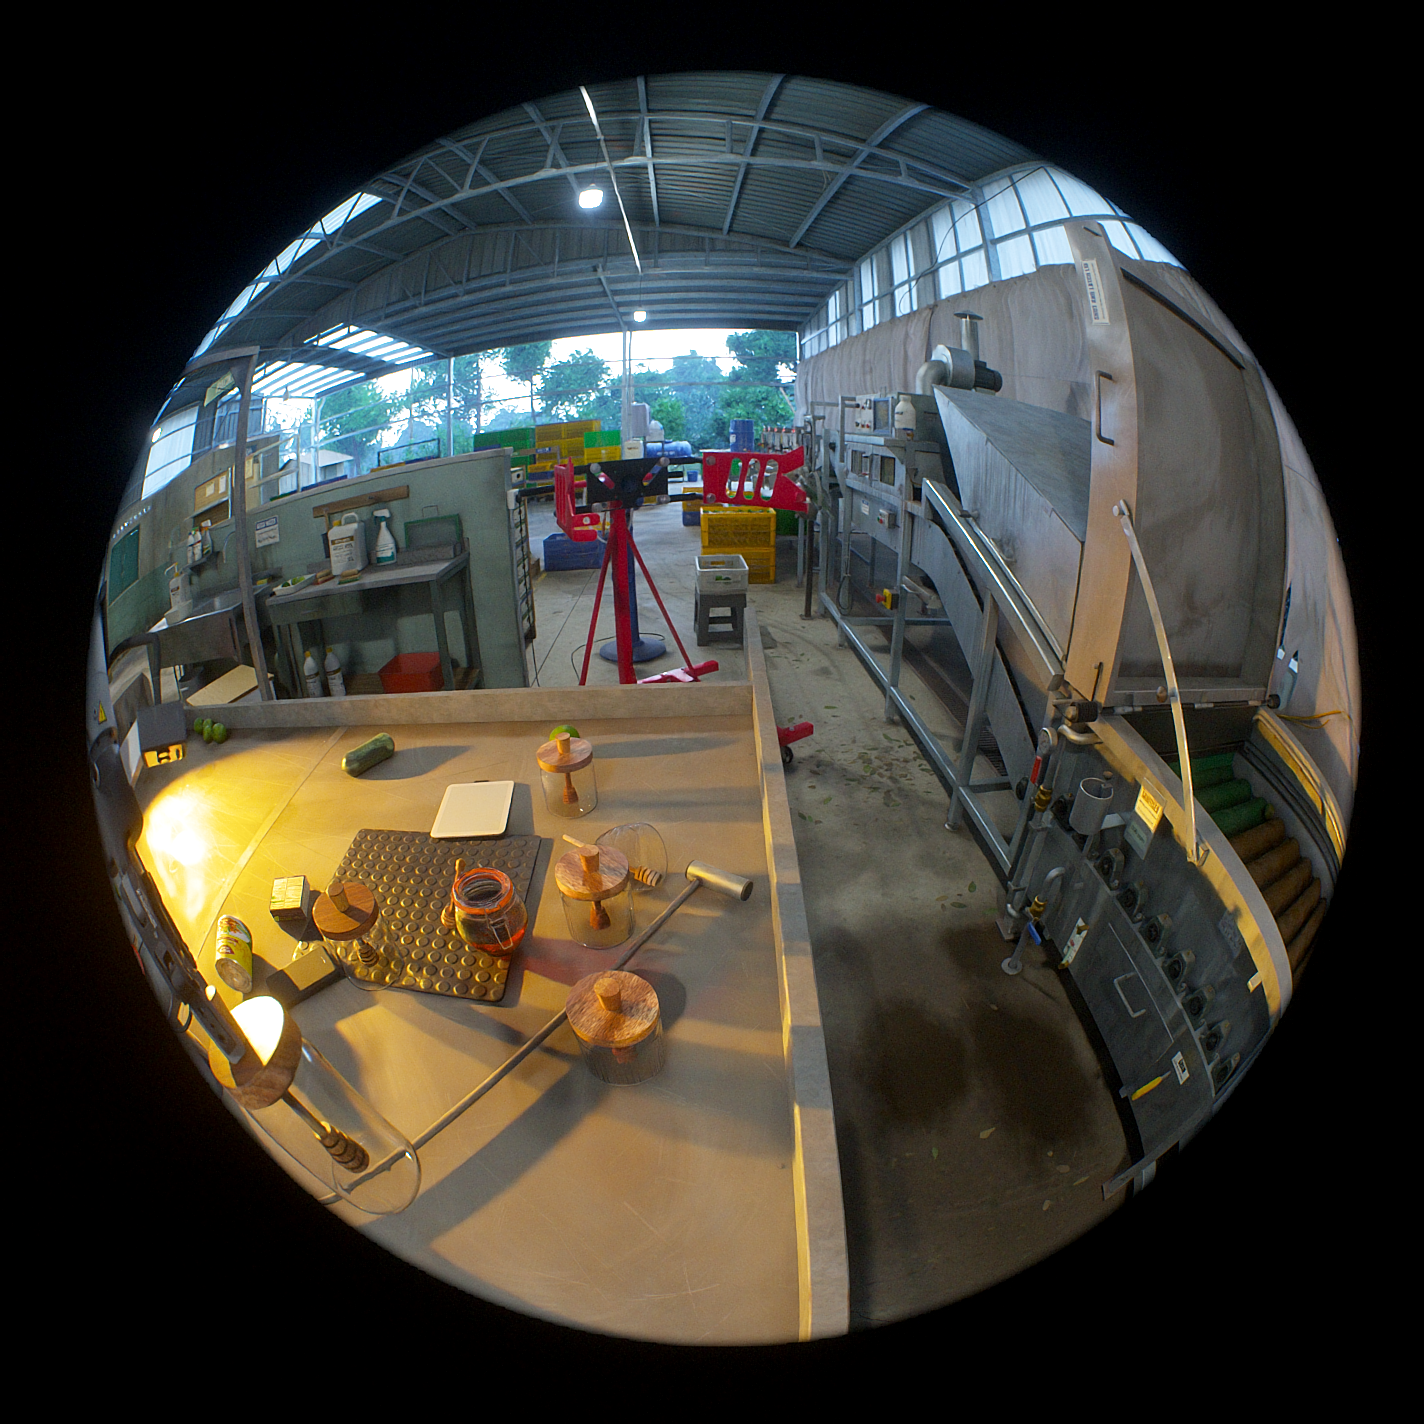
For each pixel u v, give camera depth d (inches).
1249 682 52.12
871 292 267.66
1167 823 39.03
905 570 101.38
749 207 220.20
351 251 183.91
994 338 145.02
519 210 217.96
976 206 124.14
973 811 75.83
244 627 88.41
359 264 213.50
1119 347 32.88
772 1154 19.11
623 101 90.31
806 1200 14.85
